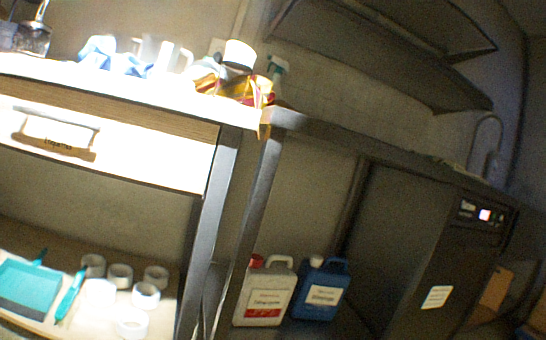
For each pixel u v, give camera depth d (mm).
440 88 976
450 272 782
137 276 946
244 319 774
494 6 1335
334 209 1291
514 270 1400
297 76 1122
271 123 500
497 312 1073
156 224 1117
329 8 702
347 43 904
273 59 937
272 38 1068
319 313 890
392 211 1000
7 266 631
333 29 825
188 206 1133
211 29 1015
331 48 1006
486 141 1485
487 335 1104
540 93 1387
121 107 437
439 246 707
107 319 667
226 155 493
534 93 1454
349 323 921
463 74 1333
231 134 487
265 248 1250
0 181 907
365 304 986
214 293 936
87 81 387
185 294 528
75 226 1036
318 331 843
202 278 529
